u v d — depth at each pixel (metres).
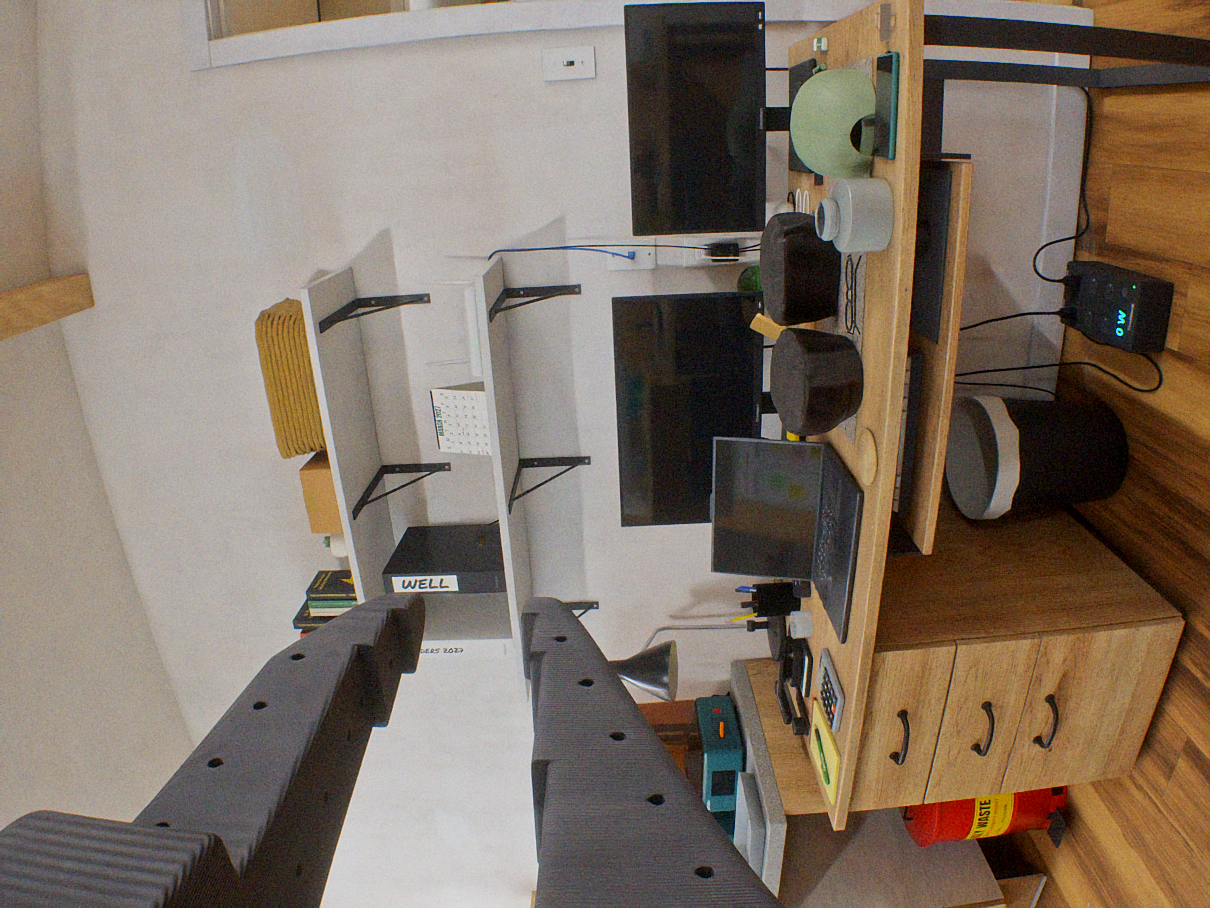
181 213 1.719
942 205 1.111
